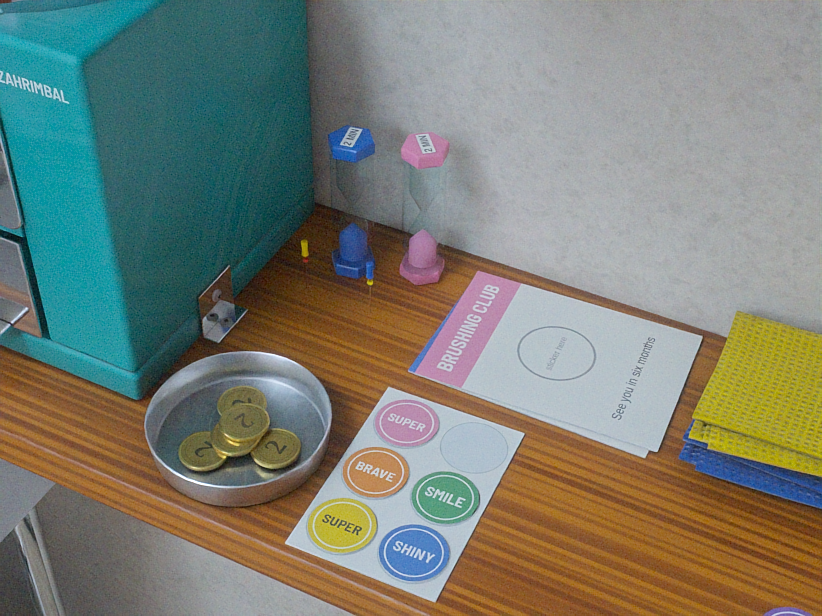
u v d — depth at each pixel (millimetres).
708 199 649
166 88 581
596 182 674
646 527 599
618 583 576
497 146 690
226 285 691
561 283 727
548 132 669
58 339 649
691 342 689
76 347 646
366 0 671
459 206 729
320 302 711
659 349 684
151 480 615
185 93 597
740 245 657
